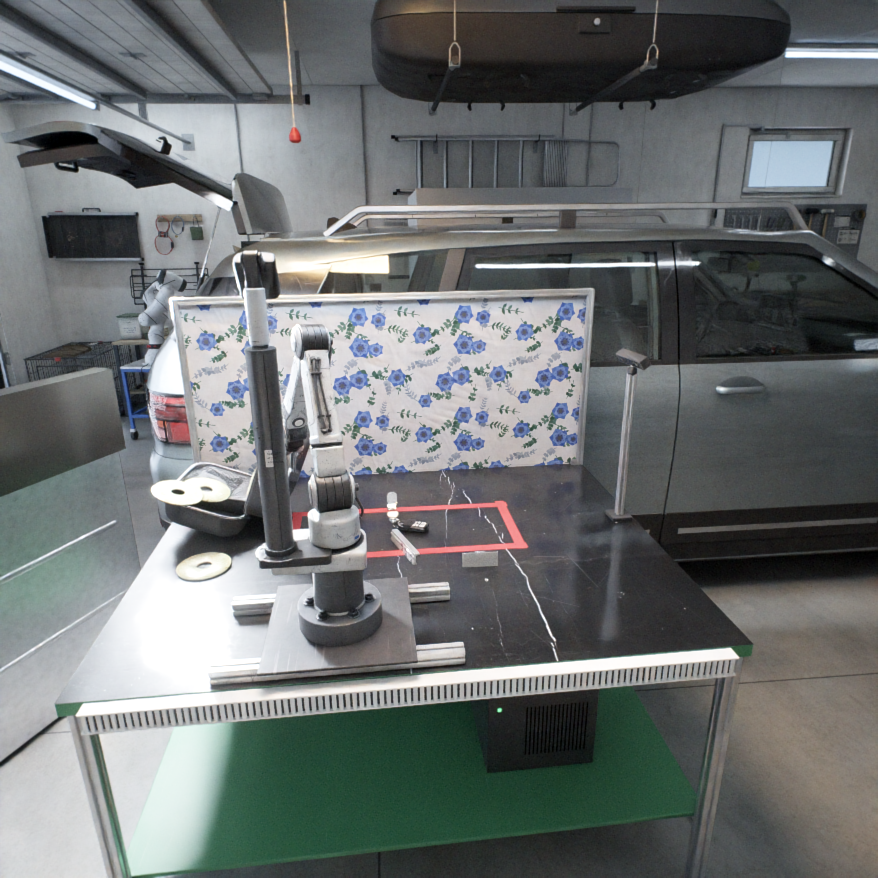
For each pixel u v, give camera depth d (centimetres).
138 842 136.1
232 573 150.6
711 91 540.9
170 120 512.6
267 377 102.4
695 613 132.6
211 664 114.1
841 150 574.9
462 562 154.3
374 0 328.2
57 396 183.2
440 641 124.6
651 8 230.1
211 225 540.7
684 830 161.6
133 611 135.9
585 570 149.9
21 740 188.3
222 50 314.7
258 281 98.7
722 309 364.7
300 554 113.2
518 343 203.0
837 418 234.3
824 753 184.7
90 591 205.6
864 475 244.5
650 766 153.7
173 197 531.1
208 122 515.4
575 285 399.9
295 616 127.1
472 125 533.2
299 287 215.4
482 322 199.5
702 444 232.7
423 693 113.7
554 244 223.9
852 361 231.5
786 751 185.5
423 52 231.2
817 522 251.0
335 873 151.9
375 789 148.3
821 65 471.8
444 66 235.8
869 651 228.7
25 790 175.8
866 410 234.4
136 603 138.8
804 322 318.1
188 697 110.8
